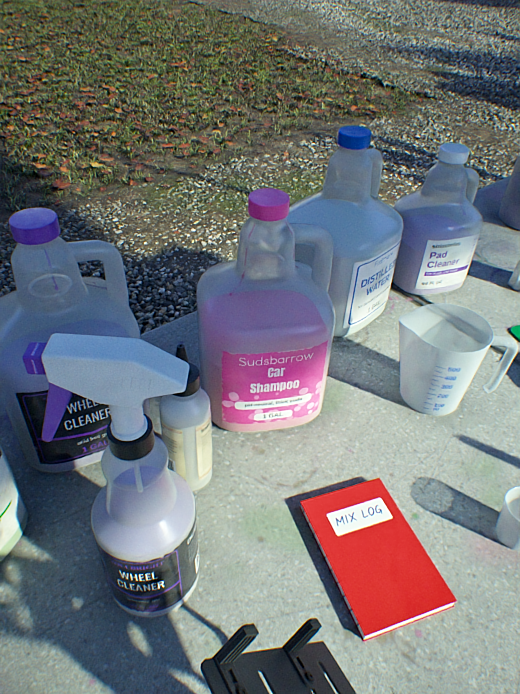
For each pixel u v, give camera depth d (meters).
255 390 0.649
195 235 2.569
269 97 4.210
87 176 3.042
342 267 0.770
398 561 0.565
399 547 0.577
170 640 0.512
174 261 2.398
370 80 4.649
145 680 0.487
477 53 5.452
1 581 0.550
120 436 0.404
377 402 0.752
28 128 3.571
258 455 0.677
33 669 0.491
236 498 0.630
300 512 0.618
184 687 0.484
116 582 0.492
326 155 3.365
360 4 7.325
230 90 4.362
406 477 0.659
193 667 0.496
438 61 5.179
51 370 0.363
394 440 0.702
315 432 0.708
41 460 0.627
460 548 0.591
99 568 0.562
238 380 0.637
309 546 0.587
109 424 0.418
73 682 0.484
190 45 5.449
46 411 0.395
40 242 0.525
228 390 0.651
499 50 5.546
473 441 0.705
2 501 0.534
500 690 0.490
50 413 0.396
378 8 7.152
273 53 5.271
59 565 0.564
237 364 0.621
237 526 0.603
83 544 0.582
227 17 6.505
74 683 0.484
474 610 0.542
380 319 0.894
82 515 0.608
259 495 0.634
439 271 0.915
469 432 0.716
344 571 0.555
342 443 0.695
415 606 0.531
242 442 0.692
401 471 0.665
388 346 0.843
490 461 0.681
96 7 6.594
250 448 0.685
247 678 0.325
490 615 0.539
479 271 1.013
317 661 0.390
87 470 0.653
